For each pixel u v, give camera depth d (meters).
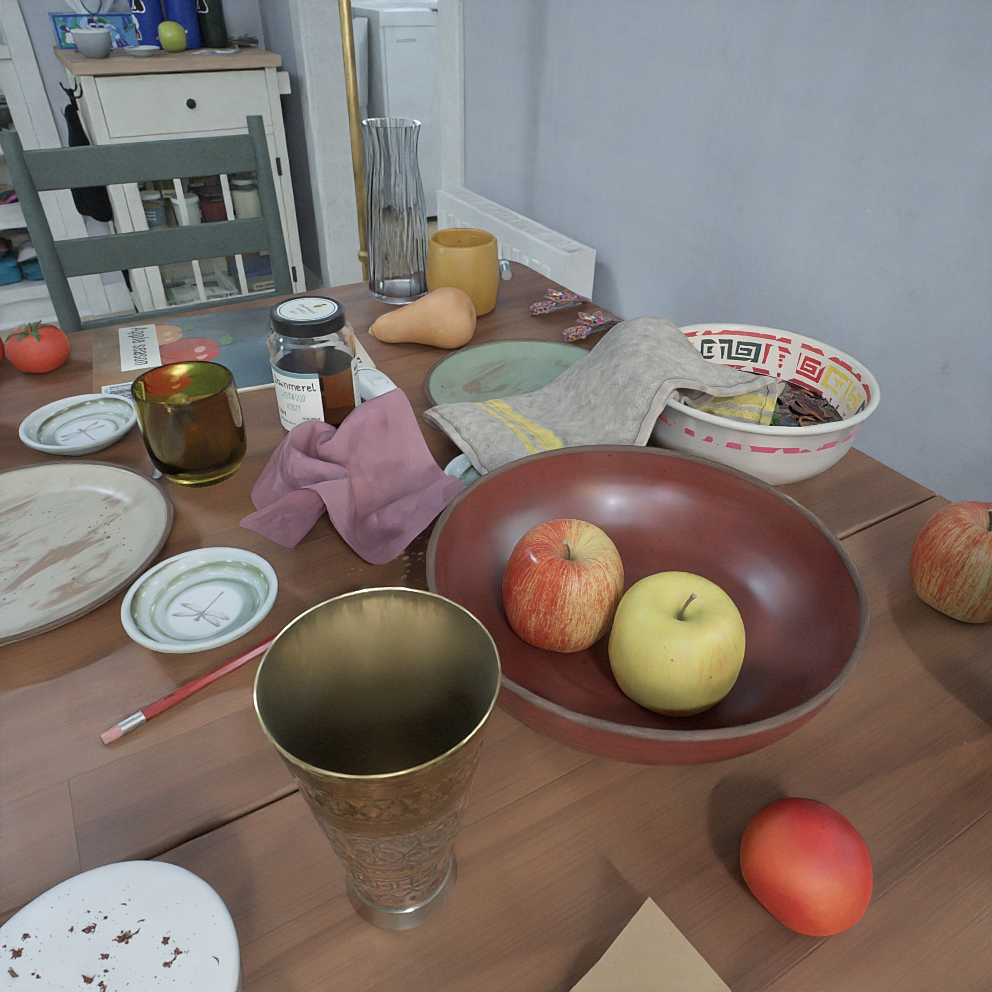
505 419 0.647
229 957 0.270
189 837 0.378
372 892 0.323
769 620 0.482
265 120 2.330
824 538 0.468
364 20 3.265
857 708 0.448
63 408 0.687
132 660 0.468
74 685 0.451
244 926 0.342
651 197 1.202
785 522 0.498
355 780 0.243
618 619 0.418
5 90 2.333
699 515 0.540
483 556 0.507
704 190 1.103
